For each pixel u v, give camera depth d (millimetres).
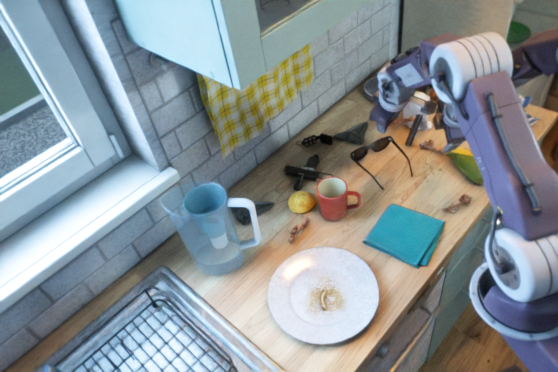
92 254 1107
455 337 1894
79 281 1113
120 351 1065
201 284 1160
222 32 690
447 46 646
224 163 1316
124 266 1202
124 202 1100
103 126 1129
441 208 1223
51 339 1108
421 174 1320
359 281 1089
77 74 1026
